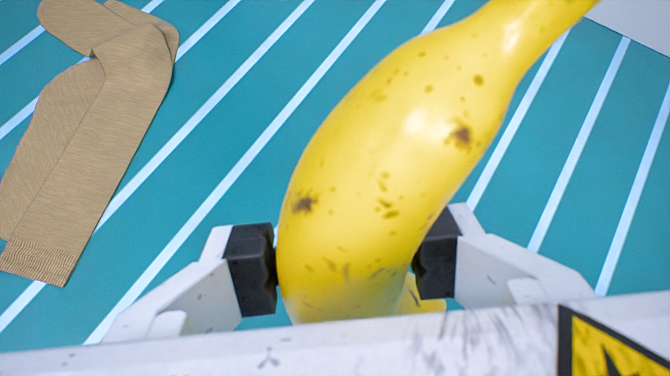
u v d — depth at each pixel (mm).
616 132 491
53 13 493
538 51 65
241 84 477
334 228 73
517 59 64
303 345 59
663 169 475
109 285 379
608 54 539
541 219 438
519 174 458
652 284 419
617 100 510
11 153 422
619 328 57
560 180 459
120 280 381
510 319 60
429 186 66
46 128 433
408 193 67
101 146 430
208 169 432
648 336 55
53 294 372
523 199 446
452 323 61
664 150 486
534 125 485
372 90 69
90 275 381
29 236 387
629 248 433
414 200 68
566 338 56
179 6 515
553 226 436
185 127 449
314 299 88
